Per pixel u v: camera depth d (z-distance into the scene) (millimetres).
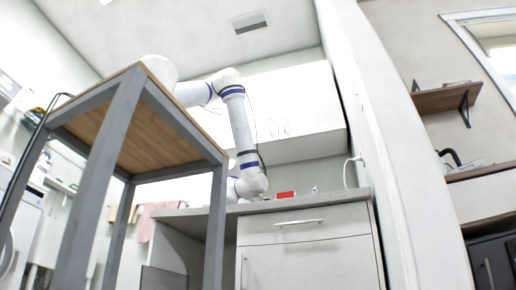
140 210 2088
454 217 488
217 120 2372
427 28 1622
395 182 590
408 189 564
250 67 2655
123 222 795
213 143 711
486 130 1082
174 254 1349
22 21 1835
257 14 2228
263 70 2557
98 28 2296
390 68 786
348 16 1018
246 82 2055
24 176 517
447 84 1112
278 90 1883
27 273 1564
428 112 1250
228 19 2284
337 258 897
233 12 2222
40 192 1269
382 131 679
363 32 929
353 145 1519
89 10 2114
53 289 248
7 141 1661
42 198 1274
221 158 739
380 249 947
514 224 665
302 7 2156
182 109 601
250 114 1841
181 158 780
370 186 1062
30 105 1915
